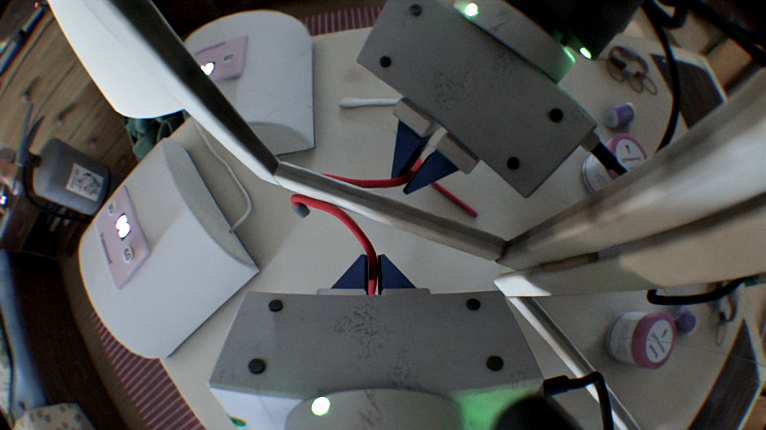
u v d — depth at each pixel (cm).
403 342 10.5
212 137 34.9
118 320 22.0
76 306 103.5
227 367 8.9
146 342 23.7
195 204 25.7
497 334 10.8
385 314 11.8
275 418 9.0
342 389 8.7
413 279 29.6
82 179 68.6
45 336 72.7
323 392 8.5
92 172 73.3
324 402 7.8
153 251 23.0
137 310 22.6
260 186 32.8
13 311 58.3
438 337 10.8
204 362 28.0
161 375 95.2
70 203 67.0
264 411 8.8
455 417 7.9
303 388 8.6
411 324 11.3
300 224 31.5
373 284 18.7
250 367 8.9
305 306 12.0
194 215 23.8
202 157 34.2
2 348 42.7
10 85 35.4
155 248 23.0
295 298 12.4
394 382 9.0
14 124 44.7
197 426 89.8
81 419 62.8
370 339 10.6
